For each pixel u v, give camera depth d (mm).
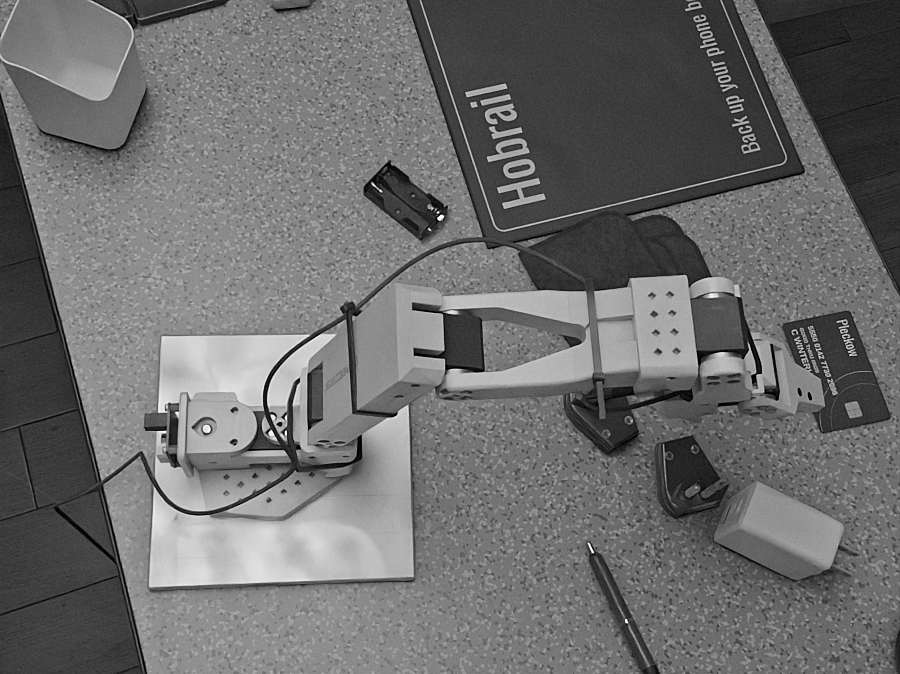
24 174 881
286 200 892
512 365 862
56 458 1727
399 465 820
